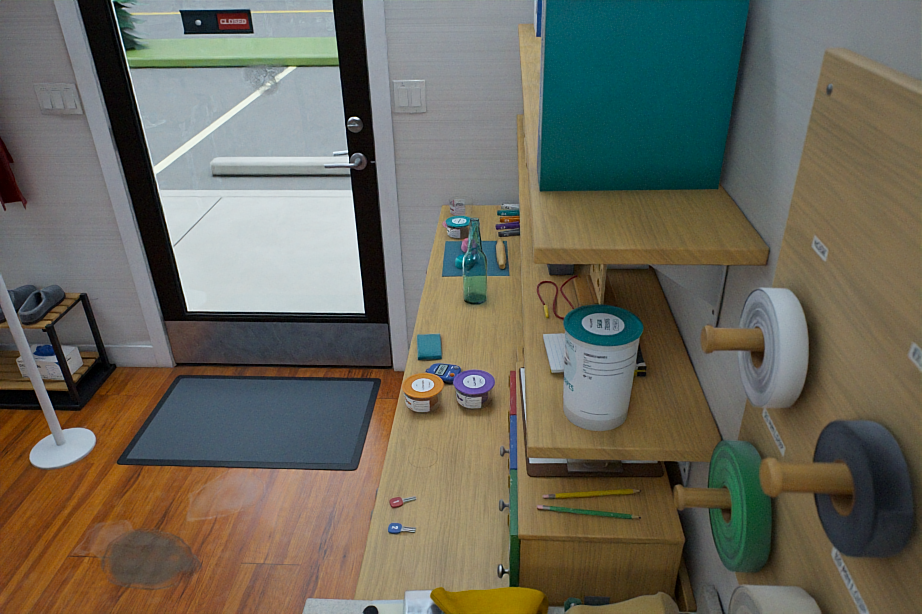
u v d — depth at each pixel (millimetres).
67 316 3102
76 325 3123
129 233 2864
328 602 1046
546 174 961
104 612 2082
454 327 1912
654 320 1247
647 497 1125
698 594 1085
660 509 1102
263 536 2322
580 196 954
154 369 3184
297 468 2596
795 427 680
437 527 1298
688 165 951
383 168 2665
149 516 2410
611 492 1128
